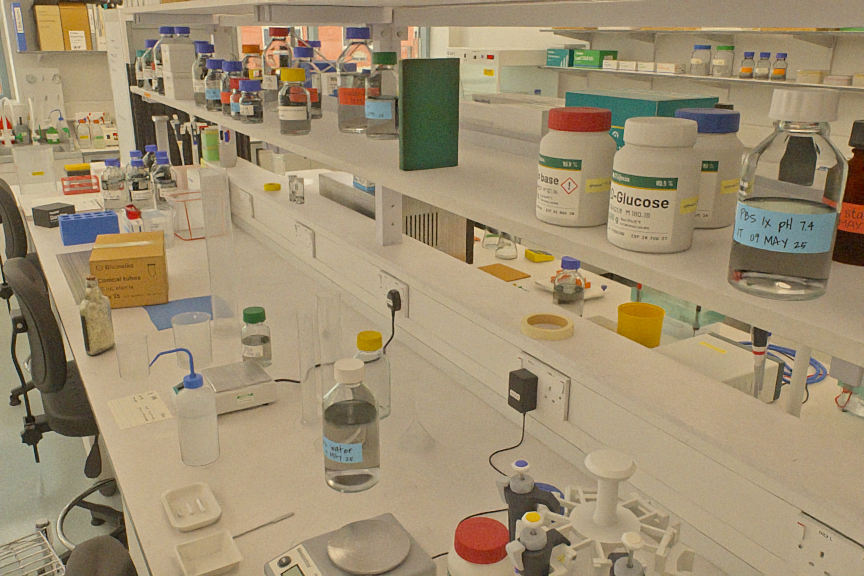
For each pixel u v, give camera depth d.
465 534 1.024
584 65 5.182
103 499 2.864
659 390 1.238
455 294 1.679
